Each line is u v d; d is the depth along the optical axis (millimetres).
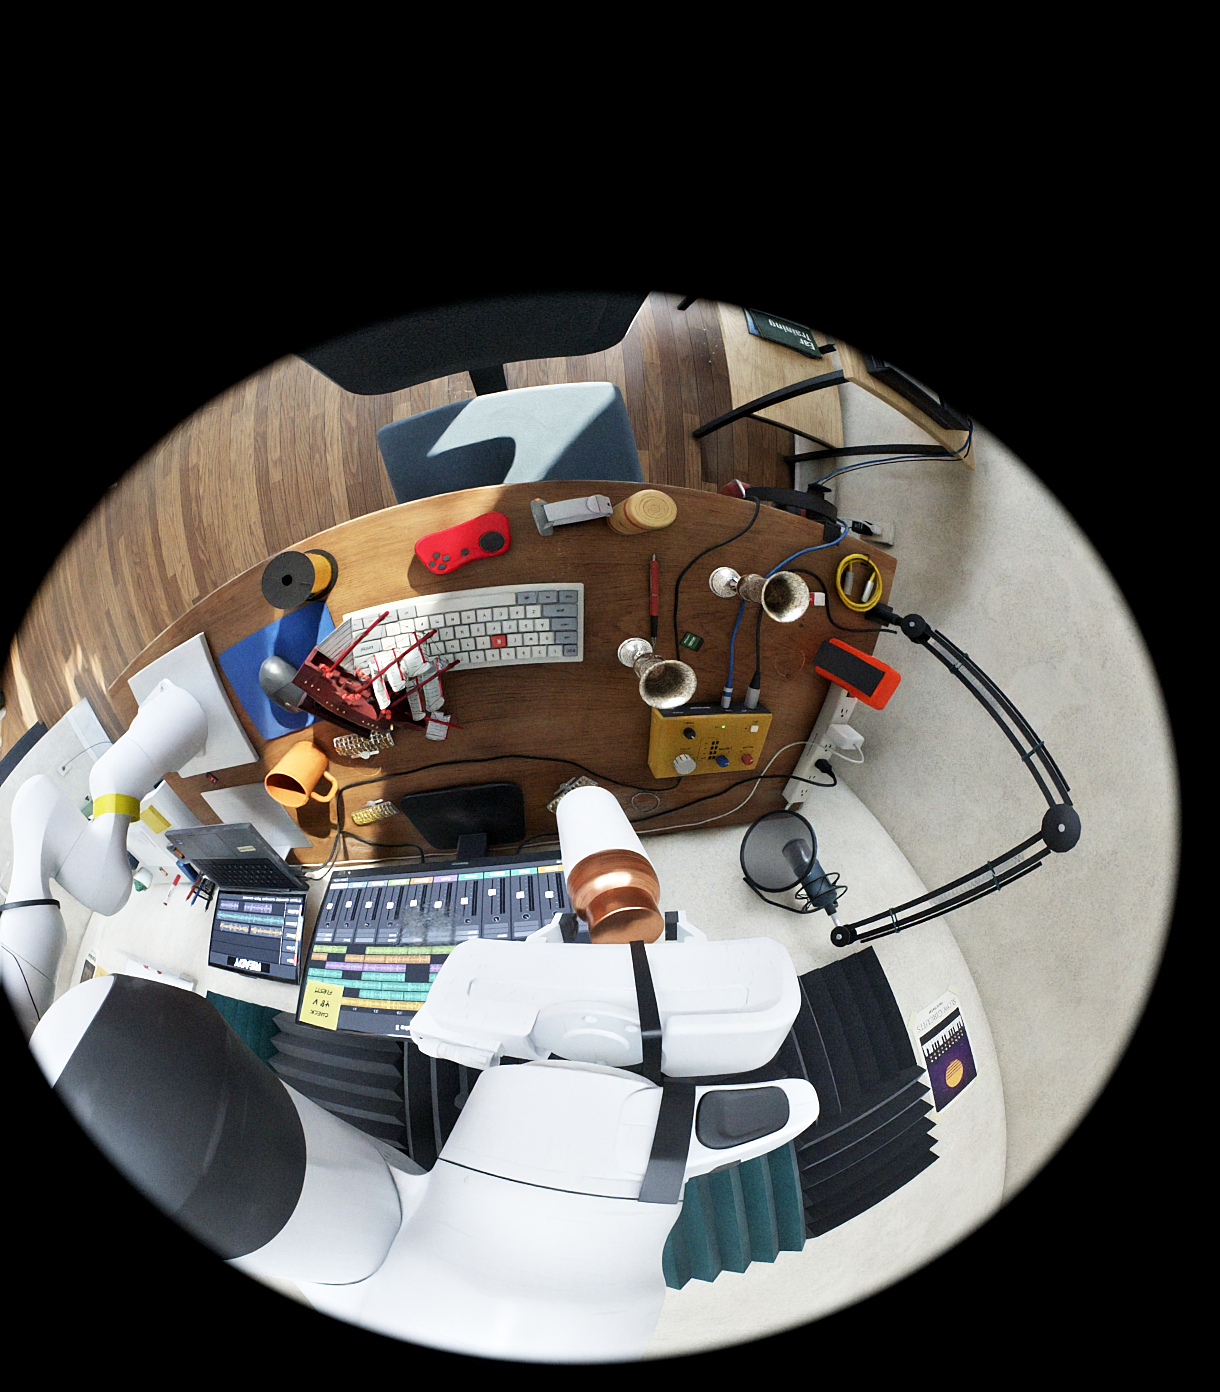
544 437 252
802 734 544
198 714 299
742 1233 134
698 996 138
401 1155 75
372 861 693
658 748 487
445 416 174
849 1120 247
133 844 450
